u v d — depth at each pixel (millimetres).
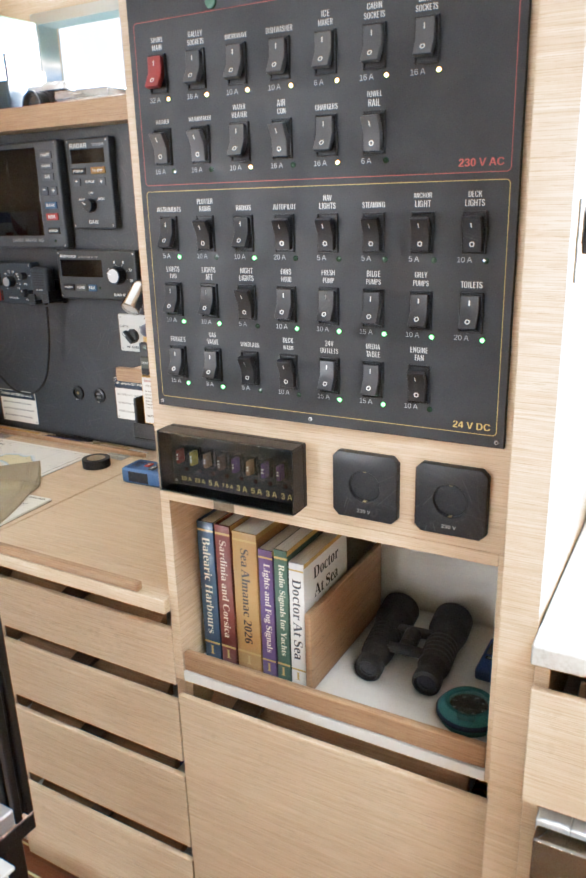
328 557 1113
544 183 655
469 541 854
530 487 739
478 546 850
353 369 857
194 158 872
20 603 1305
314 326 866
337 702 1020
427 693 1075
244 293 881
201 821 1232
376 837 1052
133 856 1356
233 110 839
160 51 862
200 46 836
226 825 1204
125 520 1395
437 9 707
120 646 1206
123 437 1821
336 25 757
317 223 813
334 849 1100
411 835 1020
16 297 1828
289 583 1062
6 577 1311
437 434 829
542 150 649
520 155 709
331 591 1111
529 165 657
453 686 1096
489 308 763
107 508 1453
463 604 1259
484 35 694
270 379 915
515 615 786
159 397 1010
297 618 1073
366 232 794
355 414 872
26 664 1349
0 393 1996
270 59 791
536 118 644
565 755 758
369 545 1317
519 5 673
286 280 867
